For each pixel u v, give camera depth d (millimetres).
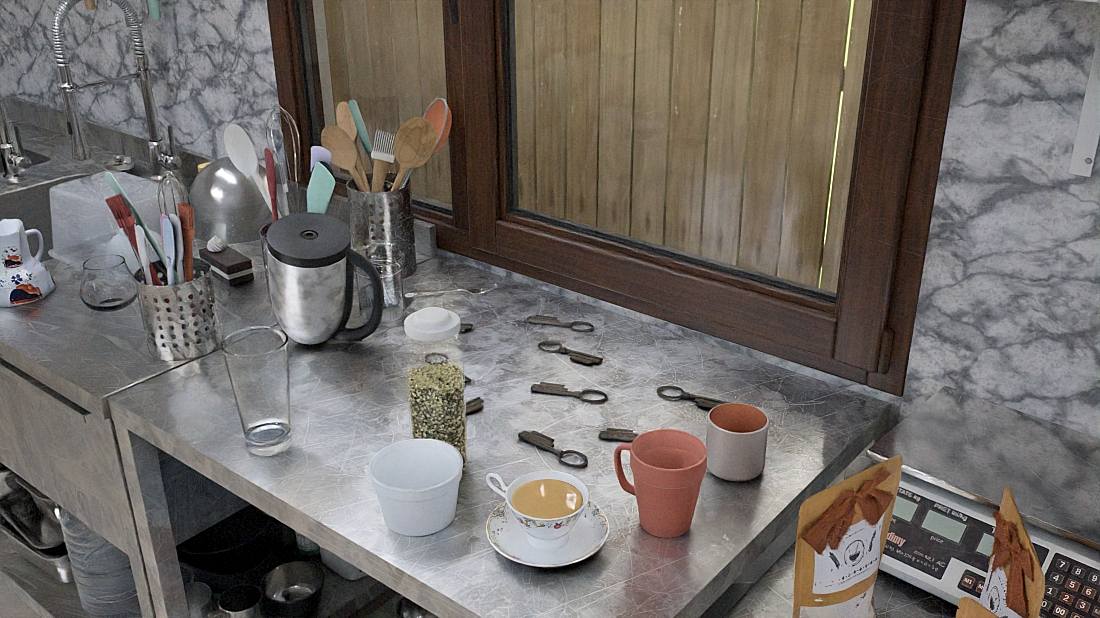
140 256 1687
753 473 1386
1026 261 1384
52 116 2943
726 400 1588
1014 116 1331
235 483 1436
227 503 1883
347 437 1503
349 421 1543
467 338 1783
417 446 1355
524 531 1295
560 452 1449
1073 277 1353
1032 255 1376
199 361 1716
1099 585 1175
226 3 2297
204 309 1804
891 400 1584
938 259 1460
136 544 1749
